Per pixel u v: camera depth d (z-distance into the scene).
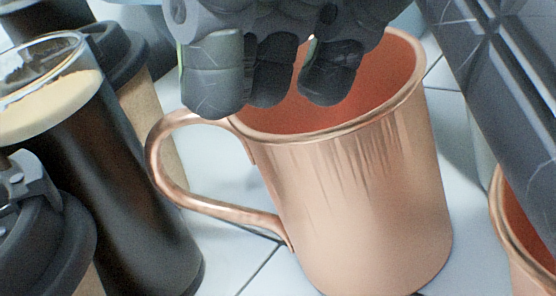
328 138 0.190
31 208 0.179
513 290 0.154
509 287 0.238
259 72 0.137
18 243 0.168
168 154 0.338
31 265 0.170
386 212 0.216
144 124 0.313
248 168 0.367
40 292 0.167
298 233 0.237
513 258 0.128
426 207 0.227
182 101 0.108
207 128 0.425
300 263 0.266
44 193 0.184
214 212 0.264
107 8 0.500
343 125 0.189
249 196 0.344
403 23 0.394
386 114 0.191
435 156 0.230
